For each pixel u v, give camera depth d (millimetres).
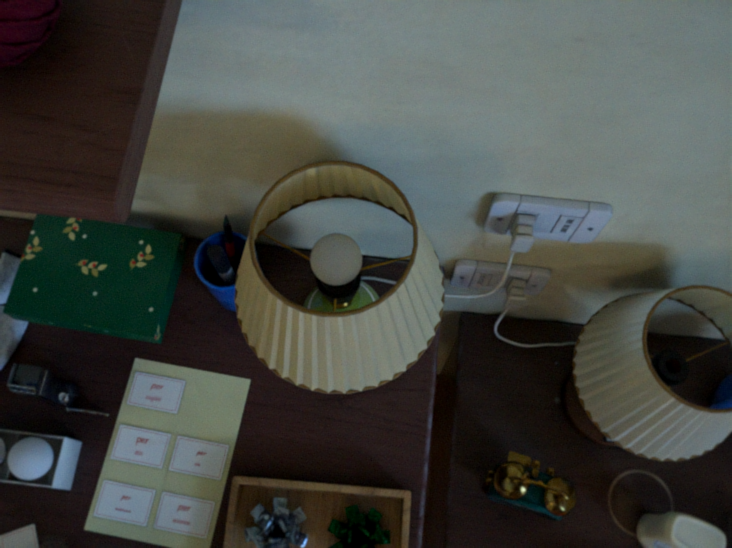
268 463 830
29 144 380
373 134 637
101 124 384
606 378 792
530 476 898
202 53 553
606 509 992
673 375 806
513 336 1074
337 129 636
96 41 401
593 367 814
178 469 826
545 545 976
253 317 619
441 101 576
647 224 742
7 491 821
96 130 382
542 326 1079
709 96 529
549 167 655
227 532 781
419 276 582
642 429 779
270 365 656
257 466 829
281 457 832
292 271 908
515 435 1026
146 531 805
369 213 797
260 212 611
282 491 814
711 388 1047
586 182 673
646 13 457
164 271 831
